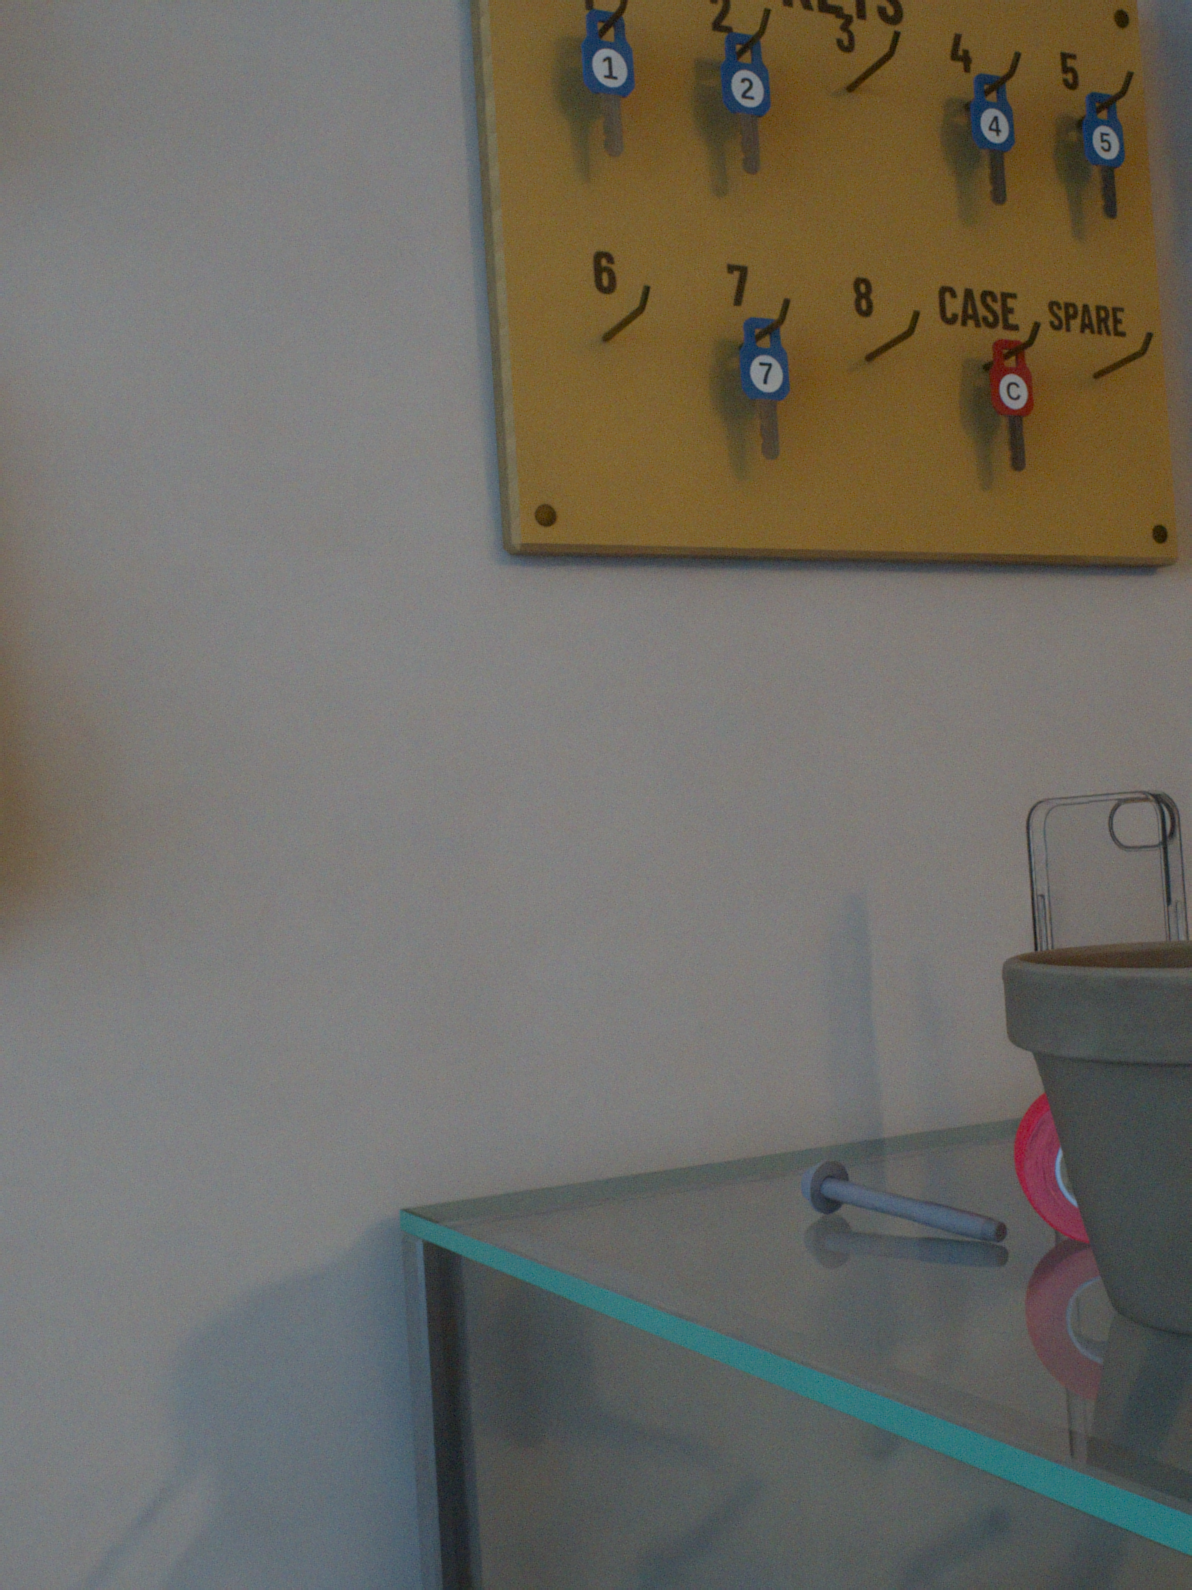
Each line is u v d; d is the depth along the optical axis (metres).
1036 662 0.945
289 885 0.765
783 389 0.845
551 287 0.818
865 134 0.898
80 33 0.748
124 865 0.736
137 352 0.751
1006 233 0.933
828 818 0.884
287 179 0.783
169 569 0.751
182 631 0.752
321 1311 0.760
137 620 0.744
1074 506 0.942
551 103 0.823
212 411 0.763
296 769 0.770
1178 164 1.009
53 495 0.733
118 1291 0.725
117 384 0.746
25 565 0.726
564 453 0.815
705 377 0.850
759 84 0.849
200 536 0.758
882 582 0.906
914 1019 0.899
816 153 0.884
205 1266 0.741
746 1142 0.853
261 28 0.782
